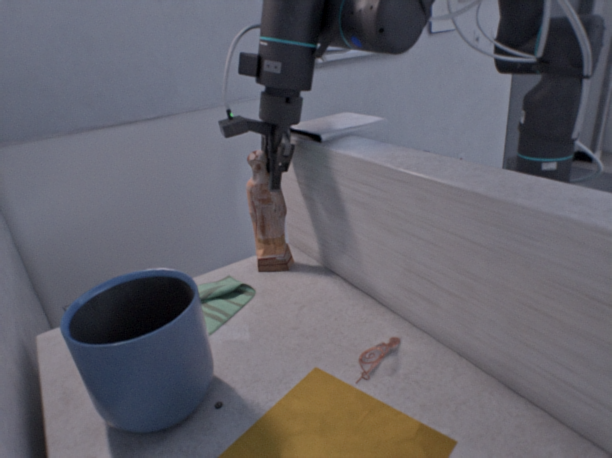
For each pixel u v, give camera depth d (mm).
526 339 508
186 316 497
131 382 477
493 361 563
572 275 436
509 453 475
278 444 514
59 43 1365
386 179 633
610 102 3867
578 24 821
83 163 1130
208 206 1358
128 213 1233
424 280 630
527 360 516
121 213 1223
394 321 700
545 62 958
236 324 734
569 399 483
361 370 609
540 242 454
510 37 968
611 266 401
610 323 418
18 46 1313
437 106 2944
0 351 583
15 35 1301
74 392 625
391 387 576
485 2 2874
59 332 762
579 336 449
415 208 600
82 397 614
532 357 509
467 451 482
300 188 864
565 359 472
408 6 624
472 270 546
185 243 1356
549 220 438
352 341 666
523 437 491
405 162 626
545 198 465
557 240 438
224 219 1402
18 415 558
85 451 531
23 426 563
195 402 537
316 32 700
